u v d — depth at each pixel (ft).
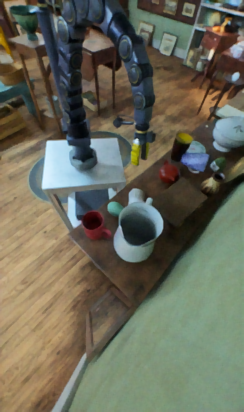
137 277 1.902
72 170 3.029
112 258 1.993
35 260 4.344
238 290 0.570
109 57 6.359
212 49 8.546
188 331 0.660
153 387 0.590
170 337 0.759
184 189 2.239
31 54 4.738
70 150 3.082
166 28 11.998
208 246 1.350
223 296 0.624
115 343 1.785
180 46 12.093
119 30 1.206
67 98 2.079
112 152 3.345
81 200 4.406
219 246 1.102
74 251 4.531
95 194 4.535
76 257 4.453
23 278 4.108
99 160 3.205
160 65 11.494
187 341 0.615
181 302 0.960
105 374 1.248
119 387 0.848
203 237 1.815
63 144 3.371
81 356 3.433
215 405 0.349
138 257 1.610
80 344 3.530
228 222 1.351
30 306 3.819
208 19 10.284
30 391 3.130
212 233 1.570
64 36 1.532
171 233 2.214
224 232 1.240
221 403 0.341
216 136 2.971
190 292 0.951
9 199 5.234
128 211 1.545
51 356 3.402
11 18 10.170
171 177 2.494
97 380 1.322
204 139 3.320
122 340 1.591
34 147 6.510
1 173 5.743
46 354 3.413
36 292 3.971
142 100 1.378
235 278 0.643
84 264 4.374
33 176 5.748
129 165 6.347
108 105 8.427
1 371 3.242
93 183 2.906
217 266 0.884
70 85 1.928
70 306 3.871
